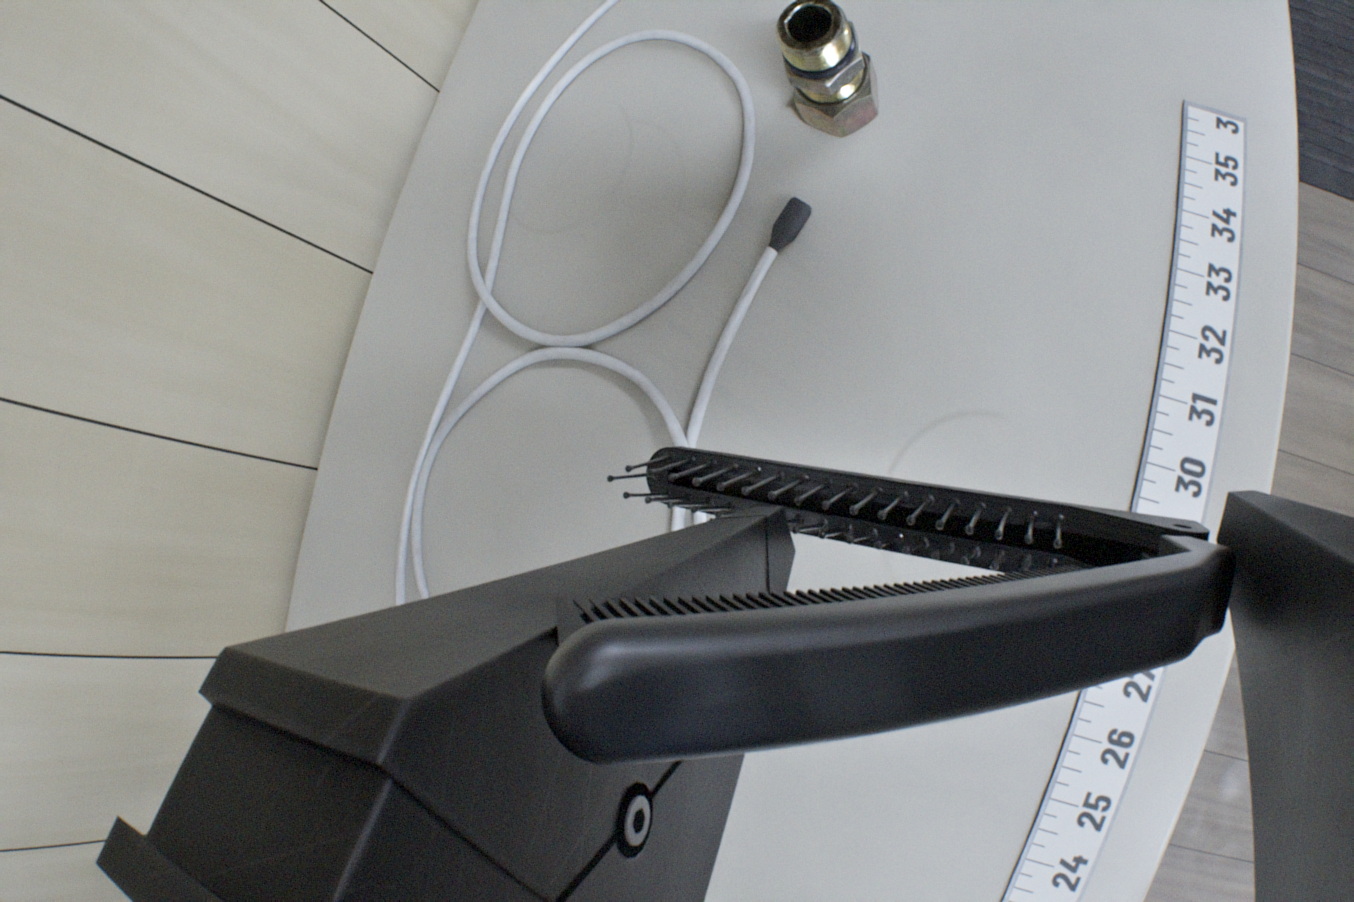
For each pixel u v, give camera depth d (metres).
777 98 0.348
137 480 0.322
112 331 0.293
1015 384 0.289
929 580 0.290
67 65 0.229
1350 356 0.910
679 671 0.054
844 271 0.323
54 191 0.244
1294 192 0.249
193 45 0.290
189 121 0.303
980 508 0.133
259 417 0.393
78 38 0.229
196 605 0.370
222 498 0.378
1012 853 0.258
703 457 0.161
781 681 0.057
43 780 0.269
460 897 0.051
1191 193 0.267
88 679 0.301
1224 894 0.856
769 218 0.340
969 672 0.065
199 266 0.334
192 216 0.322
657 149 0.368
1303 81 0.973
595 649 0.052
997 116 0.307
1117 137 0.284
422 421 0.397
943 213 0.310
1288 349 0.245
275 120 0.352
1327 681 0.057
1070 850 0.247
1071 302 0.284
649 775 0.081
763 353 0.331
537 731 0.063
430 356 0.402
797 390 0.323
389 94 0.420
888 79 0.328
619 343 0.358
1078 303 0.283
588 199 0.378
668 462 0.164
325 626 0.066
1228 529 0.101
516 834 0.058
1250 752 0.080
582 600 0.075
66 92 0.234
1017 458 0.285
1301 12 0.980
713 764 0.098
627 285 0.362
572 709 0.051
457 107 0.429
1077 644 0.072
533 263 0.385
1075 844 0.247
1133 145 0.281
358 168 0.416
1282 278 0.249
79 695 0.295
